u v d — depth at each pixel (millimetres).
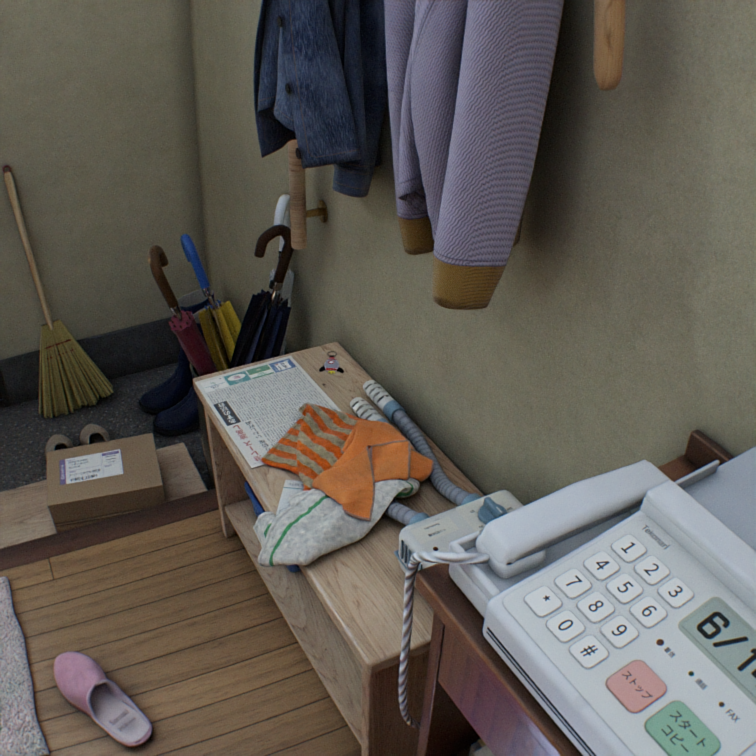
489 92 723
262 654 1441
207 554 1675
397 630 996
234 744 1256
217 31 1917
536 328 1009
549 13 724
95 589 1566
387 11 817
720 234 686
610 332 876
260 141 1233
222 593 1577
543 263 960
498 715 611
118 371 2610
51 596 1538
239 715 1313
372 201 1351
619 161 787
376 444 1271
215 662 1419
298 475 1273
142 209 2377
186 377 2462
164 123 2270
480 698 636
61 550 1661
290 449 1321
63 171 2188
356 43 1086
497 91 726
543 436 1054
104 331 2519
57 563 1625
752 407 698
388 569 1093
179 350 2688
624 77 741
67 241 2304
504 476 1174
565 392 984
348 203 1443
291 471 1282
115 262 2420
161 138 2290
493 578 602
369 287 1452
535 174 927
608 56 664
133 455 1933
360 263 1462
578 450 987
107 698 1308
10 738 1208
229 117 1986
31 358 2424
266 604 1555
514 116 750
